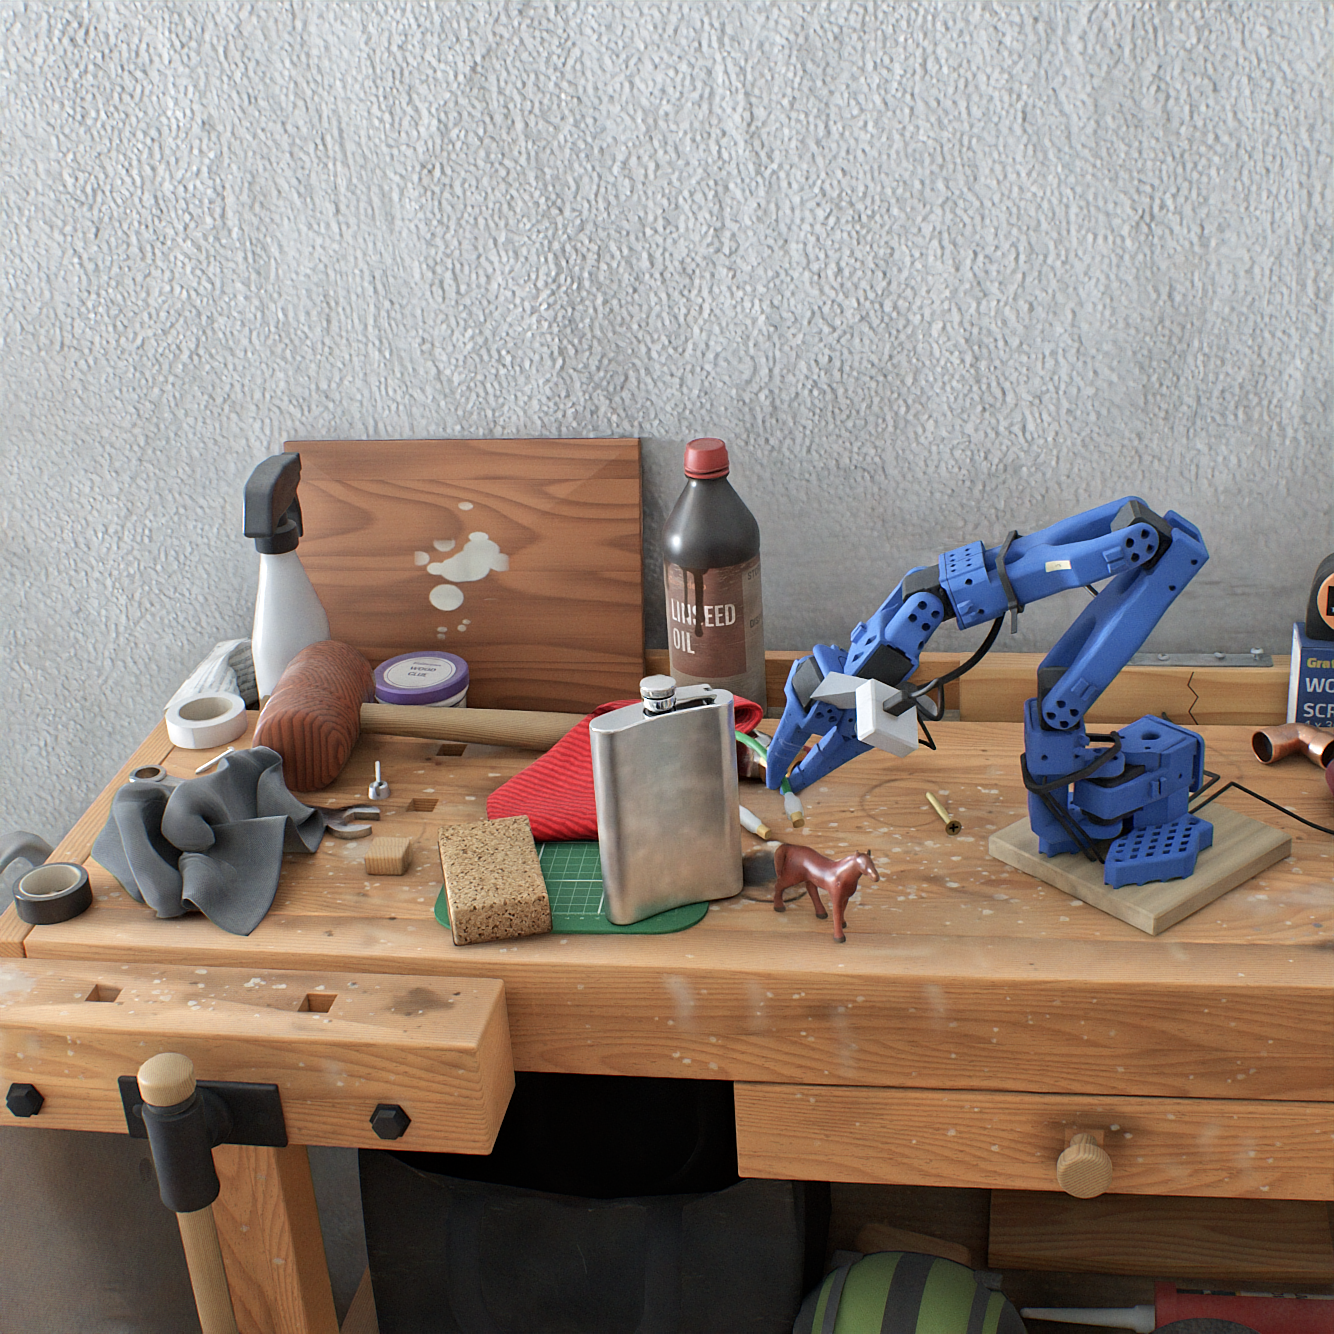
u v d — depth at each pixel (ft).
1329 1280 5.293
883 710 3.909
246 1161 4.557
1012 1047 4.114
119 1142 5.110
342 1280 6.866
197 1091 3.976
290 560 5.287
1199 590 5.374
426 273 5.309
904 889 4.368
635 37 4.985
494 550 5.501
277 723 4.816
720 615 5.120
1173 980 4.000
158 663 5.936
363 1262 6.815
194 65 5.174
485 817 4.759
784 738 4.236
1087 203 4.994
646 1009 4.205
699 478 5.042
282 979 4.185
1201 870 4.266
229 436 5.599
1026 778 4.218
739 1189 4.799
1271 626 5.383
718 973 4.141
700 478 5.040
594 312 5.297
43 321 5.531
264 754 4.814
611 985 4.192
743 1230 4.894
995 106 4.931
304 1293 4.726
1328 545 5.267
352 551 5.566
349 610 5.598
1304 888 4.274
